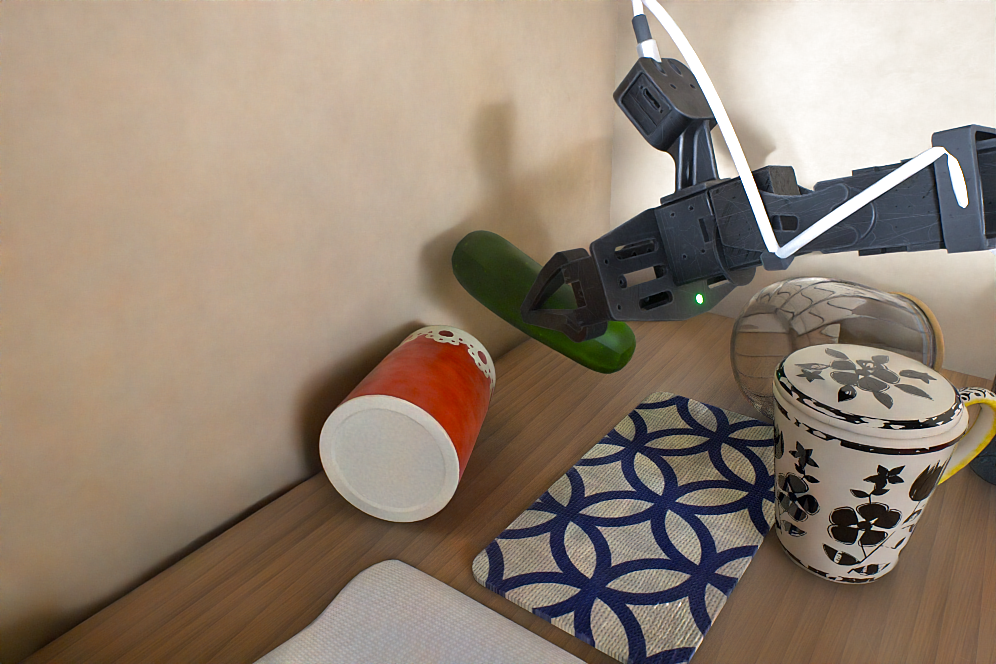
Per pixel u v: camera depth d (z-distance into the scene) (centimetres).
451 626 34.0
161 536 41.7
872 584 38.0
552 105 61.7
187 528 42.9
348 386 50.6
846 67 56.4
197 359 40.7
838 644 34.7
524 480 46.9
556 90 61.6
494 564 39.8
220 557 41.5
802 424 34.8
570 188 67.1
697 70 33.9
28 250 32.6
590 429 51.9
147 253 36.9
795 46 58.1
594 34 64.1
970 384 55.6
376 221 48.9
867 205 32.0
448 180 53.6
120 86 33.9
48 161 32.3
